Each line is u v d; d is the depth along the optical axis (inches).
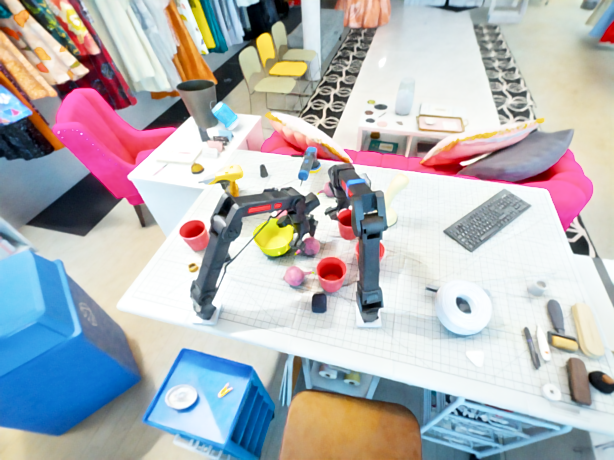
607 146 129.61
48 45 84.49
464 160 94.24
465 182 59.84
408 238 50.53
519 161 76.97
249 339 39.67
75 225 105.62
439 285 44.36
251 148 93.43
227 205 35.63
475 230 50.53
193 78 146.31
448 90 169.94
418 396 67.33
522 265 46.36
